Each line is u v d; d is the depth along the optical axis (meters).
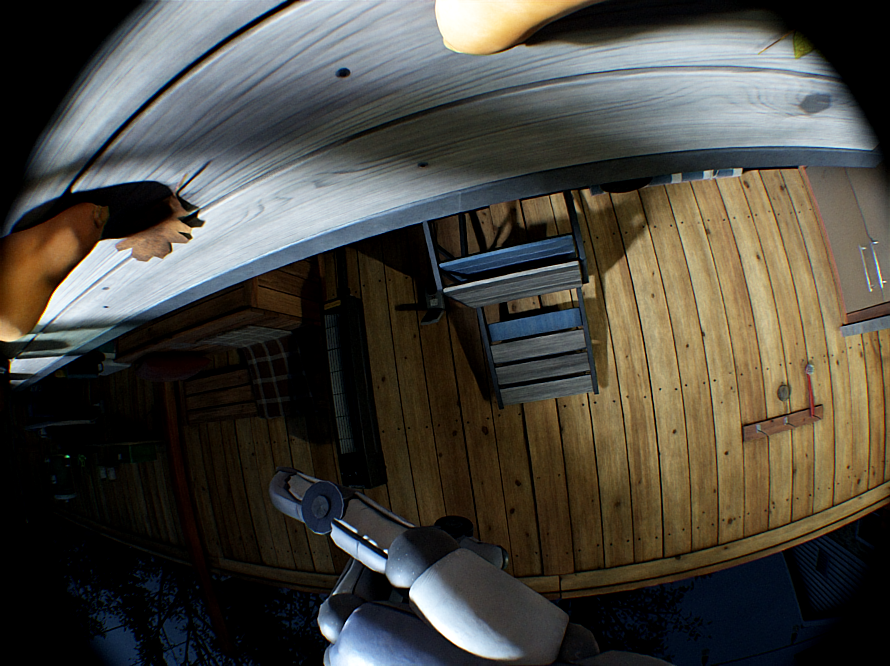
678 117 0.189
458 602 0.088
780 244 1.530
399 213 0.291
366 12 0.110
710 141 0.213
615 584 1.659
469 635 0.082
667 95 0.169
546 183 0.272
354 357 1.635
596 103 0.181
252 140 0.170
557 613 0.088
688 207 1.672
